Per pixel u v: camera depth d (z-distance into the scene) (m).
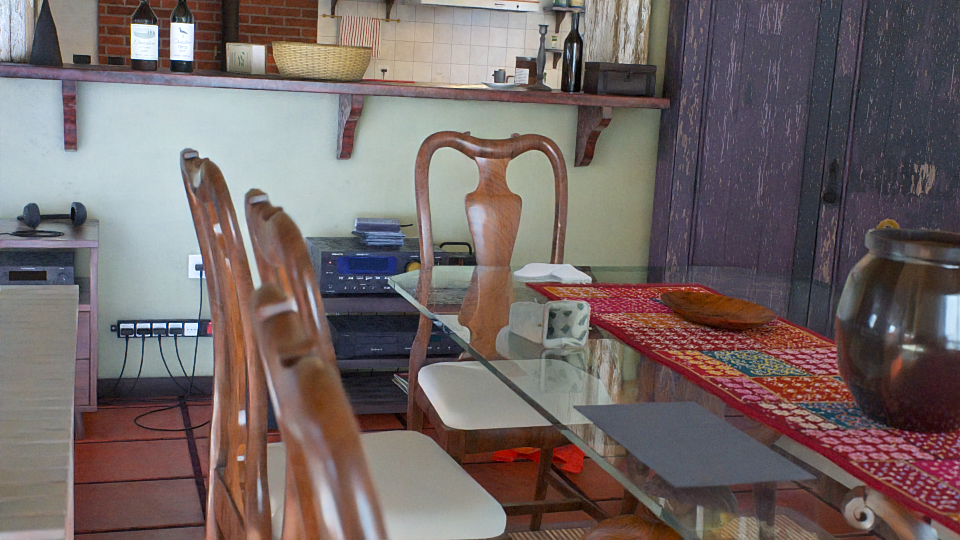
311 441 0.647
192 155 1.987
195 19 8.605
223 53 8.567
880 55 4.133
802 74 4.263
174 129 4.091
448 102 4.363
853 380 1.741
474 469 3.667
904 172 4.146
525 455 3.824
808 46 4.241
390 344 4.006
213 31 8.657
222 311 2.157
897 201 4.169
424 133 4.357
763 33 4.309
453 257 4.240
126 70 3.782
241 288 1.797
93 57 8.475
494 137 4.440
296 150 4.229
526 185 4.513
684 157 4.490
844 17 4.160
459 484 2.078
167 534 3.056
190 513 3.200
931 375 1.660
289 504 1.650
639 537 2.525
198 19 8.611
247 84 3.853
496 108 4.422
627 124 4.591
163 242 4.150
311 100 4.212
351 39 8.933
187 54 3.930
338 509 0.626
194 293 4.214
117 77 3.731
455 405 2.592
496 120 4.430
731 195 4.439
